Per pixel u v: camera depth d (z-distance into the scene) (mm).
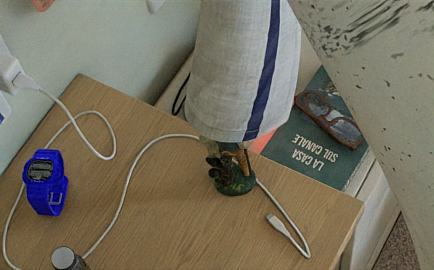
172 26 1222
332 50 198
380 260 1668
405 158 206
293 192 914
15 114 925
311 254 873
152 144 955
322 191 913
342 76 204
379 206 1297
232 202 910
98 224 903
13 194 927
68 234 897
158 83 1260
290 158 1149
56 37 940
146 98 1242
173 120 971
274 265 869
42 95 963
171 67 1281
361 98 203
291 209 903
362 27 182
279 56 600
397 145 205
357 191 1147
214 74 582
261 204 908
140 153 945
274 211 902
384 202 1340
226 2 534
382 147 213
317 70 1227
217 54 569
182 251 882
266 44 576
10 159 953
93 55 1039
